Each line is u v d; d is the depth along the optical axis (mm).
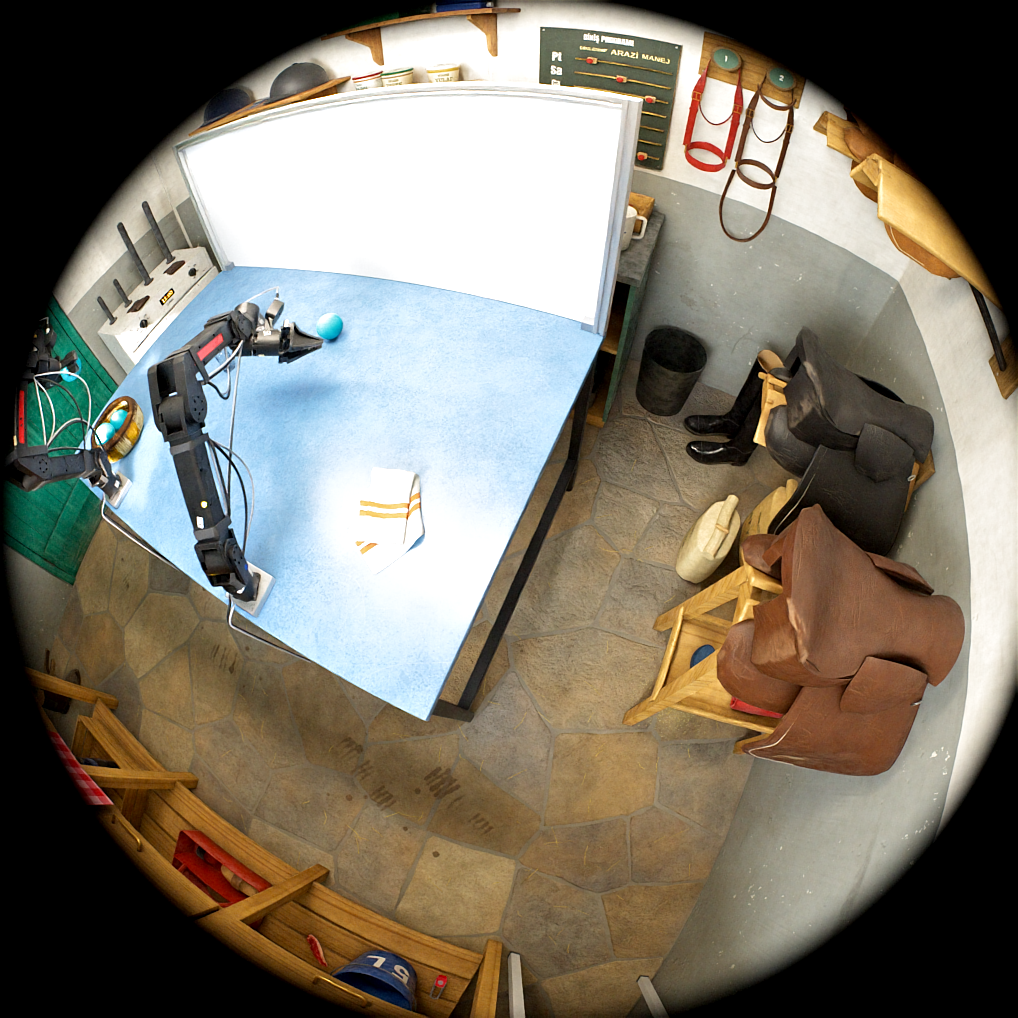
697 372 1668
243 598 753
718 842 1202
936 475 829
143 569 1608
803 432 899
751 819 1127
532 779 1333
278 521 864
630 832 1243
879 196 412
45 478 556
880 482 875
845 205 980
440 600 802
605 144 655
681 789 1302
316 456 930
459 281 1122
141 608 1528
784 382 976
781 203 1113
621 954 1017
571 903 1128
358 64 1014
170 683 1401
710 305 1642
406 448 936
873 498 894
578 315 1086
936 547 775
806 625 529
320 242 1123
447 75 964
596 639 1535
